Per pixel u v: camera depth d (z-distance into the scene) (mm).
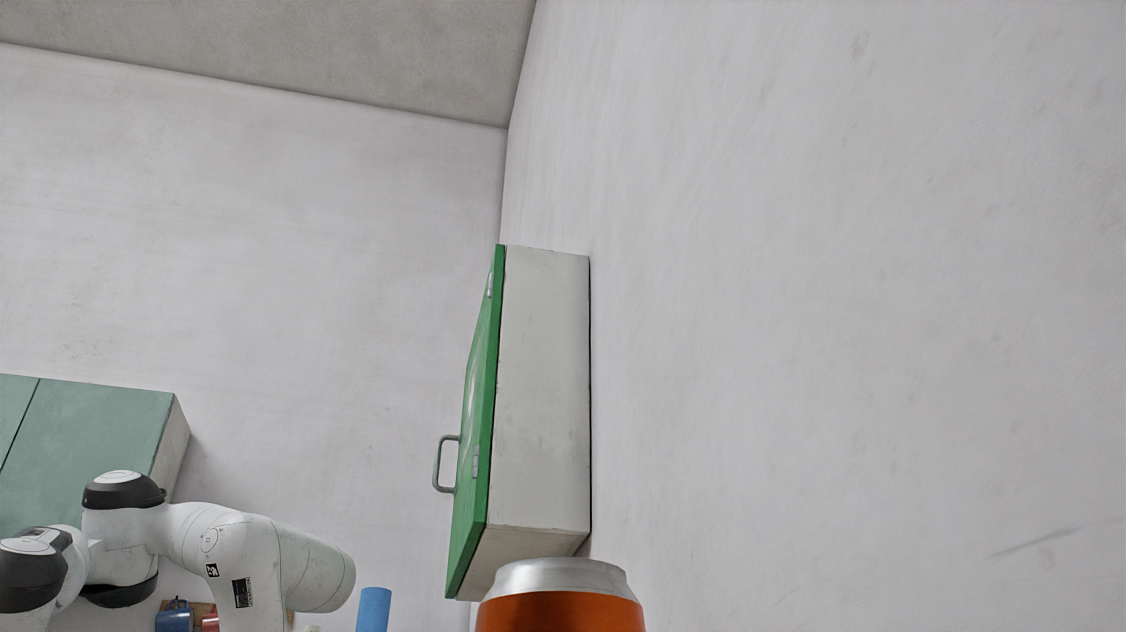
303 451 2723
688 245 846
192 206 3169
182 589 2386
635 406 965
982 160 395
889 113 487
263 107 3559
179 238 3072
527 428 1156
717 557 657
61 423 2283
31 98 3271
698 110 875
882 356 460
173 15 3303
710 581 664
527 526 1074
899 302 451
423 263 3293
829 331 526
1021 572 333
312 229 3251
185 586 2393
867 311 483
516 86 3640
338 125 3608
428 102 3718
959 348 394
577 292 1320
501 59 3512
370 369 2961
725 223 745
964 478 377
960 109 418
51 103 3282
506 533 1094
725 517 652
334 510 2637
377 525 2645
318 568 1108
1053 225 343
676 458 792
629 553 906
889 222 472
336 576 1134
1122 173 309
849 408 488
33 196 3014
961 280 399
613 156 1296
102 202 3076
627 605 290
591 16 1732
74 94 3338
